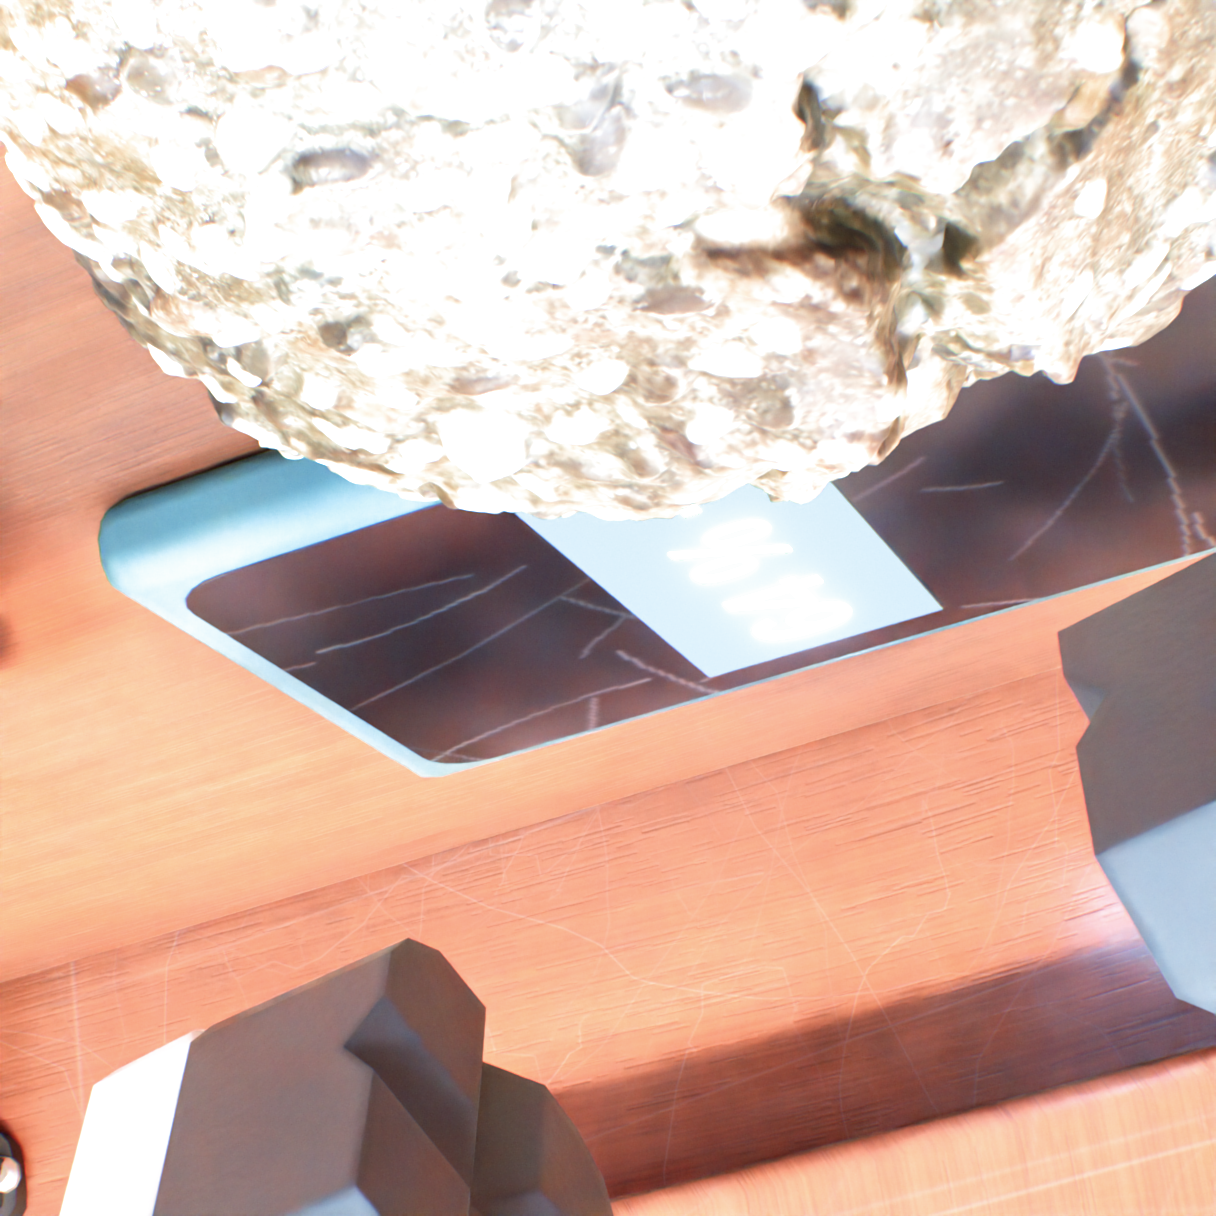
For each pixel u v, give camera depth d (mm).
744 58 168
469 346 189
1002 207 184
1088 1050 368
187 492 288
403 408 202
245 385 211
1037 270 189
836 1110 379
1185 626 108
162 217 186
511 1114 127
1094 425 288
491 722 336
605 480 208
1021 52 174
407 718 331
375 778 375
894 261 187
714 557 302
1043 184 183
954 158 178
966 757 383
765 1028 385
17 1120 427
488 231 177
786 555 305
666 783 393
